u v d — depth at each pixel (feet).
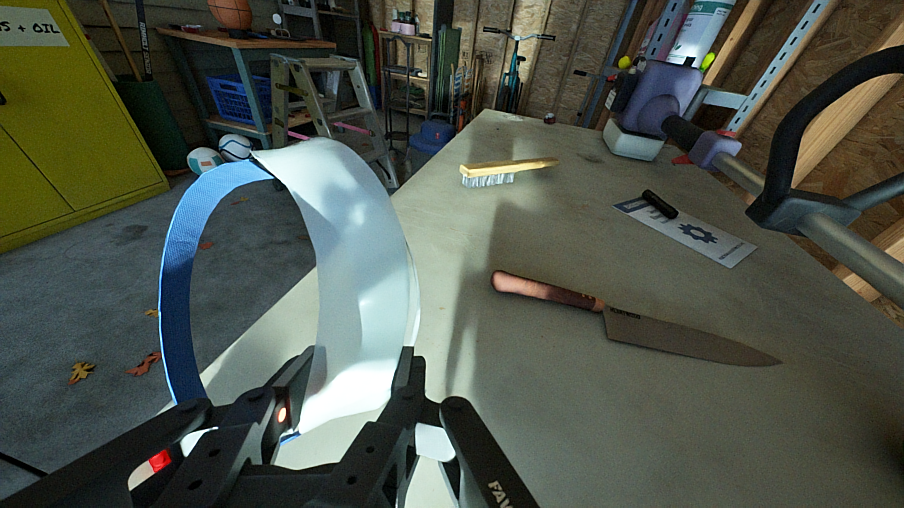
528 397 0.788
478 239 1.363
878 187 1.021
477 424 0.308
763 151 3.317
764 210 1.139
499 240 1.379
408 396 0.341
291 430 0.375
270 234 5.009
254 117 6.635
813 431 0.816
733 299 1.250
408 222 1.402
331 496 0.209
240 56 5.854
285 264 4.476
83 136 4.377
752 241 1.719
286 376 0.381
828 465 0.747
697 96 2.418
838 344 1.111
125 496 0.250
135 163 5.051
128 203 5.121
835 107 2.414
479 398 0.768
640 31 8.930
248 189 6.086
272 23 8.307
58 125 4.117
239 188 6.072
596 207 1.816
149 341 3.249
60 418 2.589
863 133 2.375
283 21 8.466
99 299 3.586
